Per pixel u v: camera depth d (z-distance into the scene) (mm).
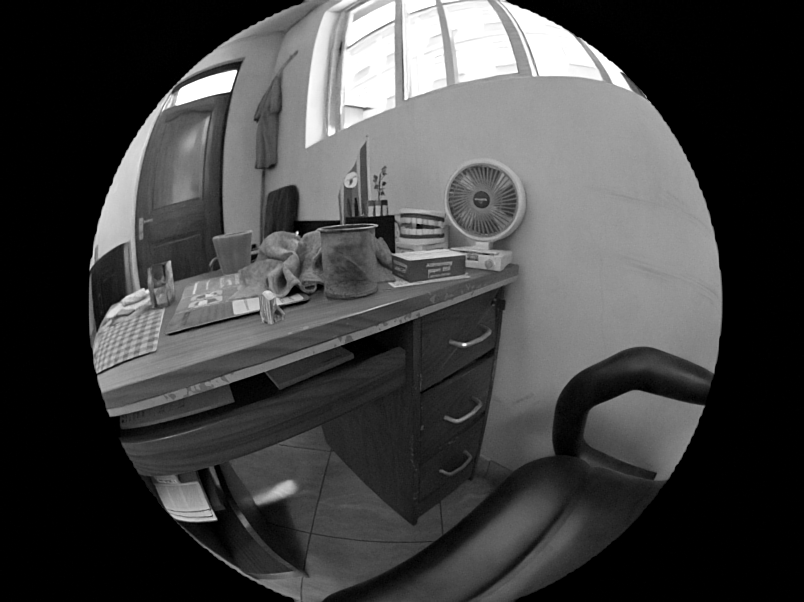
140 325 305
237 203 1859
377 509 759
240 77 1411
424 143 757
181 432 252
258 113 1493
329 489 829
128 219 1113
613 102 323
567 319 578
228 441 302
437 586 169
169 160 1294
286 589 317
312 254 493
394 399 562
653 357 280
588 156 440
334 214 1219
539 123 495
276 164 1693
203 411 332
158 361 224
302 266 520
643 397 439
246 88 1516
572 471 310
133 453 161
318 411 397
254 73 1483
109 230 933
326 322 337
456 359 575
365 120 919
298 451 995
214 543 315
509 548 212
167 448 229
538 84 448
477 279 523
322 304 397
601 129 388
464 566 198
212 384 252
